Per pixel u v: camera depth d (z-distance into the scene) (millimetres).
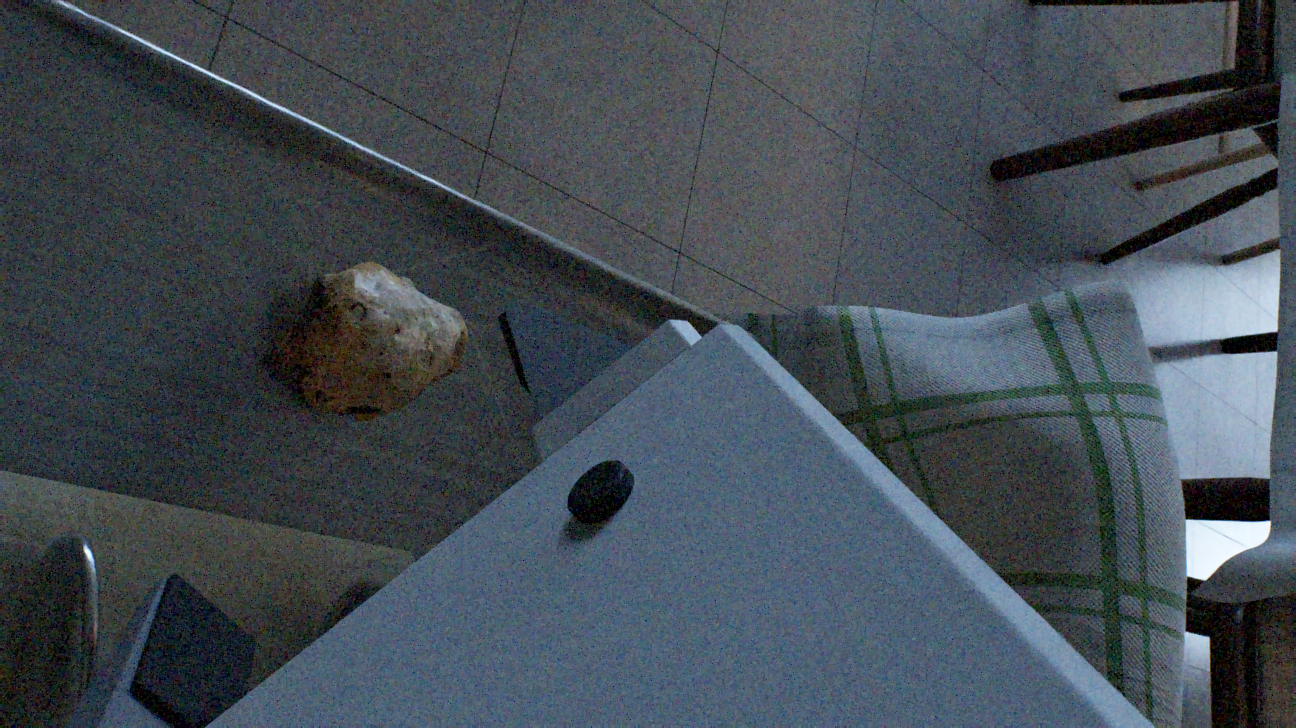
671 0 1575
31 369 223
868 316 337
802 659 64
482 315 295
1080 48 2384
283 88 1176
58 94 232
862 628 62
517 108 1376
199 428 244
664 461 91
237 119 254
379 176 273
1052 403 308
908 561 64
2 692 207
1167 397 2488
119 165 238
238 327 252
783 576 70
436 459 282
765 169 1670
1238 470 2703
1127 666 279
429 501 279
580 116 1442
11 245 223
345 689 95
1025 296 2129
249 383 252
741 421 88
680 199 1546
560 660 78
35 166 228
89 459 229
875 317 338
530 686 78
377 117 1246
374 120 1243
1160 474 298
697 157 1577
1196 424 2573
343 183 272
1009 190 2130
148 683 160
